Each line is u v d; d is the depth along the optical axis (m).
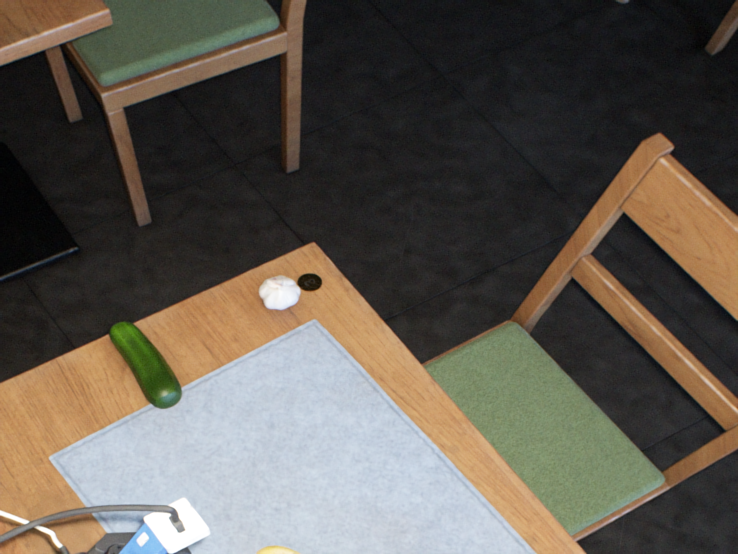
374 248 1.971
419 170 2.036
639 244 1.981
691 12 2.185
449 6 2.183
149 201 2.003
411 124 2.074
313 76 2.114
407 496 1.012
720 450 1.214
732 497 1.802
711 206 1.010
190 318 1.081
